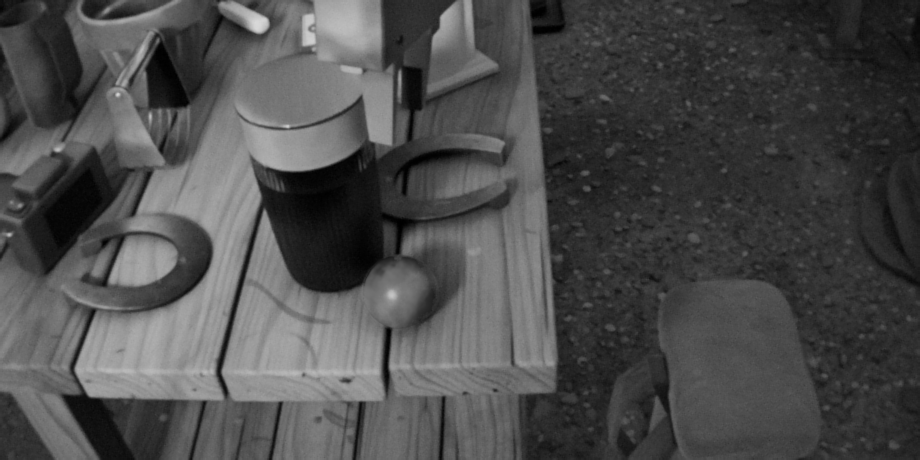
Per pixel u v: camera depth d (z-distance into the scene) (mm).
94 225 823
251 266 765
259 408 1328
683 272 1812
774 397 1005
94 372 689
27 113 950
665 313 1139
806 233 1870
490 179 827
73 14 1177
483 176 831
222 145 901
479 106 916
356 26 497
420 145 857
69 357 699
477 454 1000
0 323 733
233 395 697
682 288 1158
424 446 1259
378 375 673
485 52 994
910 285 1724
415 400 1322
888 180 1885
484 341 684
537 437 1547
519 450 993
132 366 688
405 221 785
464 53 948
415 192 821
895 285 1727
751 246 1849
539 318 697
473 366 669
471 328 695
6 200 769
